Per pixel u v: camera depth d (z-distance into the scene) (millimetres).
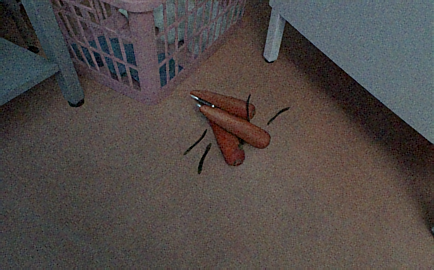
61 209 552
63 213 547
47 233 524
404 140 686
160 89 697
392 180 618
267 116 718
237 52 877
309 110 736
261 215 557
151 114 708
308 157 646
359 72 575
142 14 529
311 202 578
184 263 499
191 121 699
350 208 574
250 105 680
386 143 679
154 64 627
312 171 623
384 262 516
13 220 538
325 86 794
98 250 508
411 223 562
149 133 671
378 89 549
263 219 552
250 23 978
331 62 860
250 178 606
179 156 634
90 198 567
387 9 497
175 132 676
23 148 633
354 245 531
